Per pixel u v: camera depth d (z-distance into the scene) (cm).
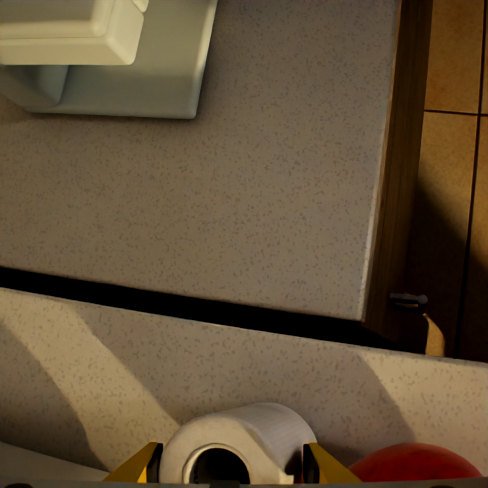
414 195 103.8
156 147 39.9
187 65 38.8
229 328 29.4
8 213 41.9
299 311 35.8
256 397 28.4
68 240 40.3
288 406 28.0
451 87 119.9
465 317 111.7
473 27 121.0
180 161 39.3
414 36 67.4
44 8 28.8
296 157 37.4
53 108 41.0
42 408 31.0
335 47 38.1
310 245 36.3
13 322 32.3
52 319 31.7
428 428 26.3
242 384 28.7
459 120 118.4
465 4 122.2
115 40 29.5
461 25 121.7
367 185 36.0
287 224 36.8
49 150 42.0
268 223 37.1
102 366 30.6
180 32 39.4
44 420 30.8
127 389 30.0
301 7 39.2
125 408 29.9
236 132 38.7
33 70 37.1
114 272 39.0
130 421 29.7
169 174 39.3
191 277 37.7
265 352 28.7
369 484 13.7
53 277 42.6
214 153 38.8
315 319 38.5
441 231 115.6
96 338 30.9
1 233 41.8
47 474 25.3
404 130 64.2
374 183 36.0
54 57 31.8
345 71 37.6
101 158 40.8
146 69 39.5
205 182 38.6
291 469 21.6
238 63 39.5
